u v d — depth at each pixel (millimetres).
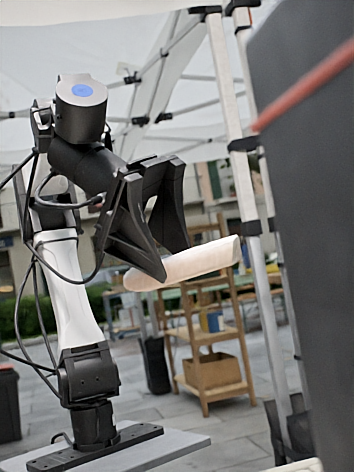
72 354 857
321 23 200
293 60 224
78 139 680
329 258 222
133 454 845
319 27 202
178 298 12729
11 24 1961
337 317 223
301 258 246
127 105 4242
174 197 701
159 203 718
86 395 858
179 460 3126
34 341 11270
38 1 1993
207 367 4059
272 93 247
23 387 6490
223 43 2132
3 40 3573
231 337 3975
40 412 4995
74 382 842
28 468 851
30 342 11254
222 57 2127
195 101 4910
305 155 227
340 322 222
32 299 12092
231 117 2116
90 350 866
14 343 11280
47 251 934
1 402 4138
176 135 5199
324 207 219
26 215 871
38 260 976
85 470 811
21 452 3834
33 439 4119
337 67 194
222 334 3957
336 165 206
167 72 3037
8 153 4934
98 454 856
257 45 254
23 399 5752
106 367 860
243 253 10659
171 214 709
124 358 7377
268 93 251
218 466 2931
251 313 10179
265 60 248
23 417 4913
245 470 2813
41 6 1993
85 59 3567
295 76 225
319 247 228
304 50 215
